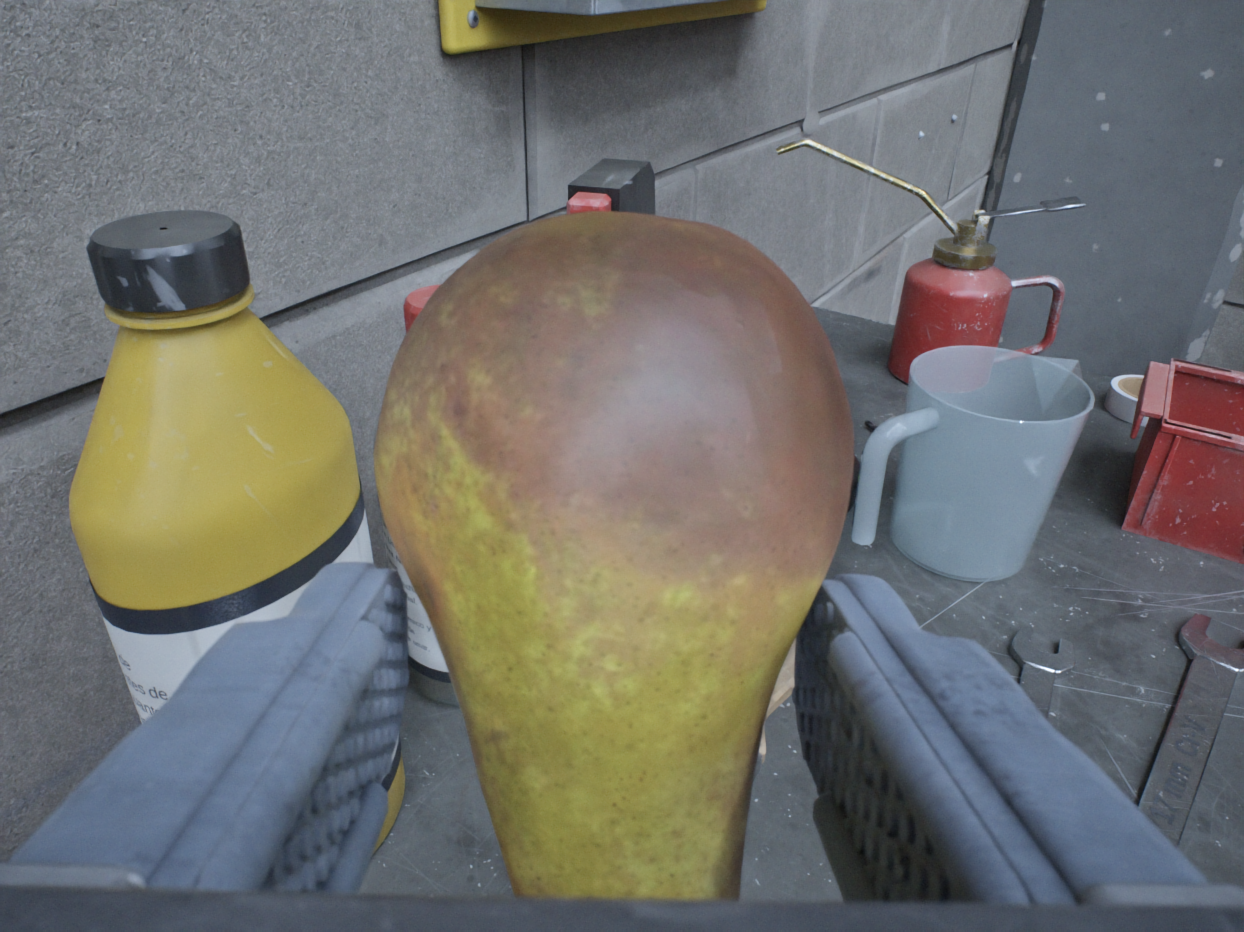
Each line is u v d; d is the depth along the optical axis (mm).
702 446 101
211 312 233
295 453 256
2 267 294
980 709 89
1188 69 1275
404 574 381
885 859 93
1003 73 1384
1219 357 1590
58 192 302
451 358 108
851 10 822
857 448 627
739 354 104
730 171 717
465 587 111
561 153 524
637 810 109
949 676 95
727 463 102
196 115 333
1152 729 410
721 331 105
